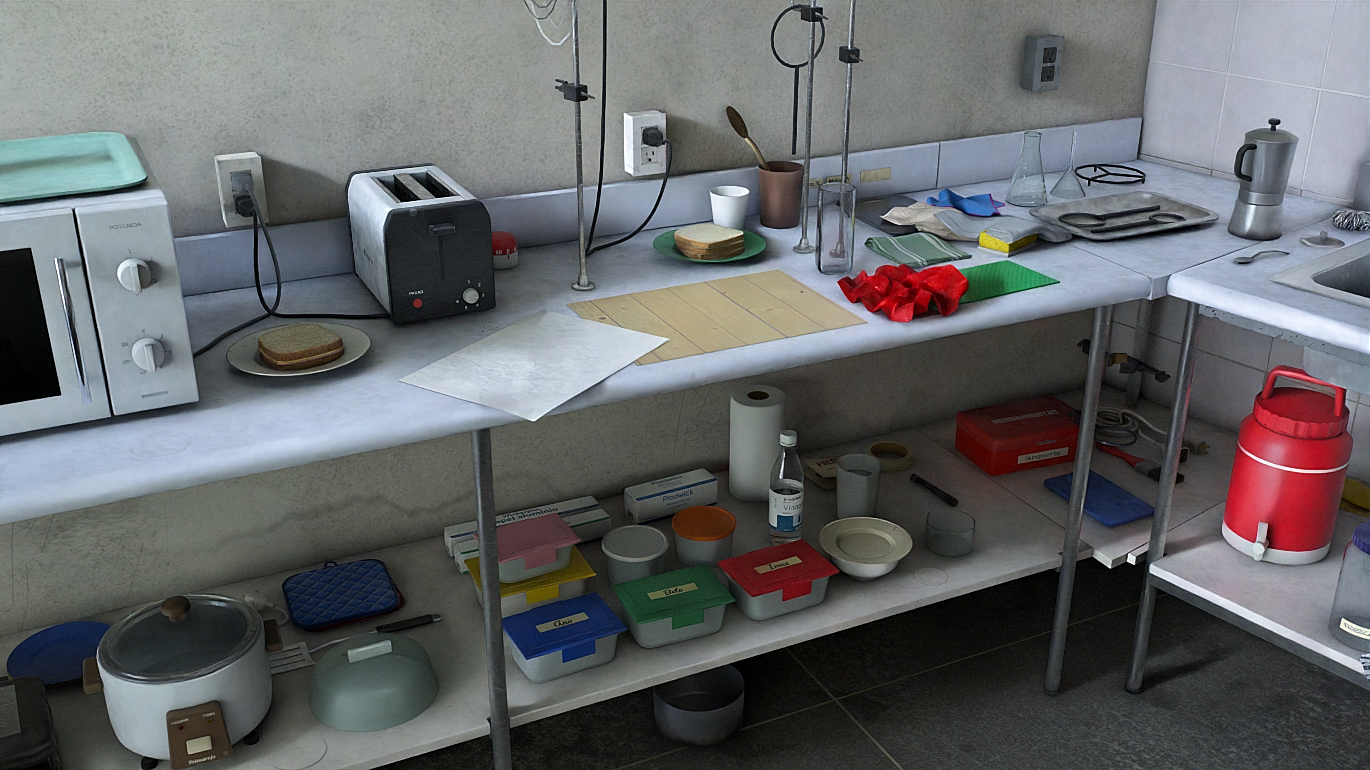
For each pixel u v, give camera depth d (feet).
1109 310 7.925
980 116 9.567
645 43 8.228
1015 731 8.707
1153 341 10.673
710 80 8.516
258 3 7.162
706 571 8.015
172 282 5.866
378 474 8.498
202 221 7.448
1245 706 8.950
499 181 8.136
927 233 8.405
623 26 8.124
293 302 7.428
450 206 6.956
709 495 9.169
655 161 8.388
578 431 9.041
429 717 7.124
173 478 5.654
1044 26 9.526
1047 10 9.486
